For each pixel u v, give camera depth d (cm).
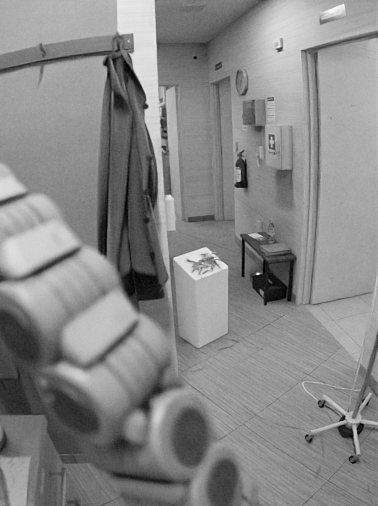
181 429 28.3
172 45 445.3
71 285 27.6
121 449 27.6
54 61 92.9
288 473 143.5
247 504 33.6
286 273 313.2
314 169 256.6
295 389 201.6
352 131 245.9
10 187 30.7
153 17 93.7
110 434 25.3
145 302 128.3
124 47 88.1
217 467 30.0
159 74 458.4
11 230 27.2
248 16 294.1
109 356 27.4
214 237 473.7
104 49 93.8
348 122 242.8
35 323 24.2
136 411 26.8
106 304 29.0
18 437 67.4
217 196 533.1
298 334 256.8
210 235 482.1
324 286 290.8
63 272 28.1
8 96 93.5
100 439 26.3
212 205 544.0
